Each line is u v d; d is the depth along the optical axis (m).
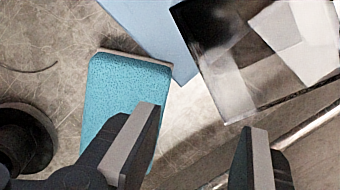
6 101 0.278
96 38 0.251
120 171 0.069
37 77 0.267
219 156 0.405
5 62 0.263
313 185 0.265
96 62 0.227
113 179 0.069
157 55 0.254
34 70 0.265
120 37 0.250
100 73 0.229
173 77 0.261
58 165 0.304
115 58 0.234
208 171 0.396
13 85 0.272
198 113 0.274
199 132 0.281
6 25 0.250
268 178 0.075
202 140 0.284
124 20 0.243
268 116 0.397
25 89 0.273
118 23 0.245
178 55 0.253
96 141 0.083
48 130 0.275
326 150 0.285
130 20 0.243
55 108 0.279
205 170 0.403
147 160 0.098
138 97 0.236
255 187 0.071
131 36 0.249
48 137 0.276
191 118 0.276
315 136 0.310
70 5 0.241
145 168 0.097
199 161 0.430
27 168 0.291
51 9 0.243
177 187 0.417
